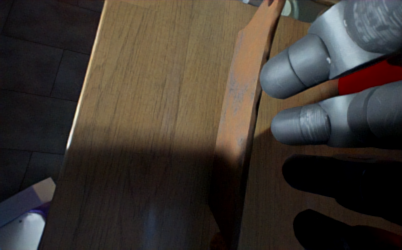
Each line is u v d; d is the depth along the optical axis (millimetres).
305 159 112
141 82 192
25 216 654
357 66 58
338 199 98
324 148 231
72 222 156
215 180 172
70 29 1078
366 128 72
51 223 153
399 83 66
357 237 86
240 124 134
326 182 99
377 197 79
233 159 136
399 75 182
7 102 941
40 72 1000
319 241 96
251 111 121
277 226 198
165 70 201
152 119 188
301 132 97
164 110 192
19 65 984
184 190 182
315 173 104
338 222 98
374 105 68
